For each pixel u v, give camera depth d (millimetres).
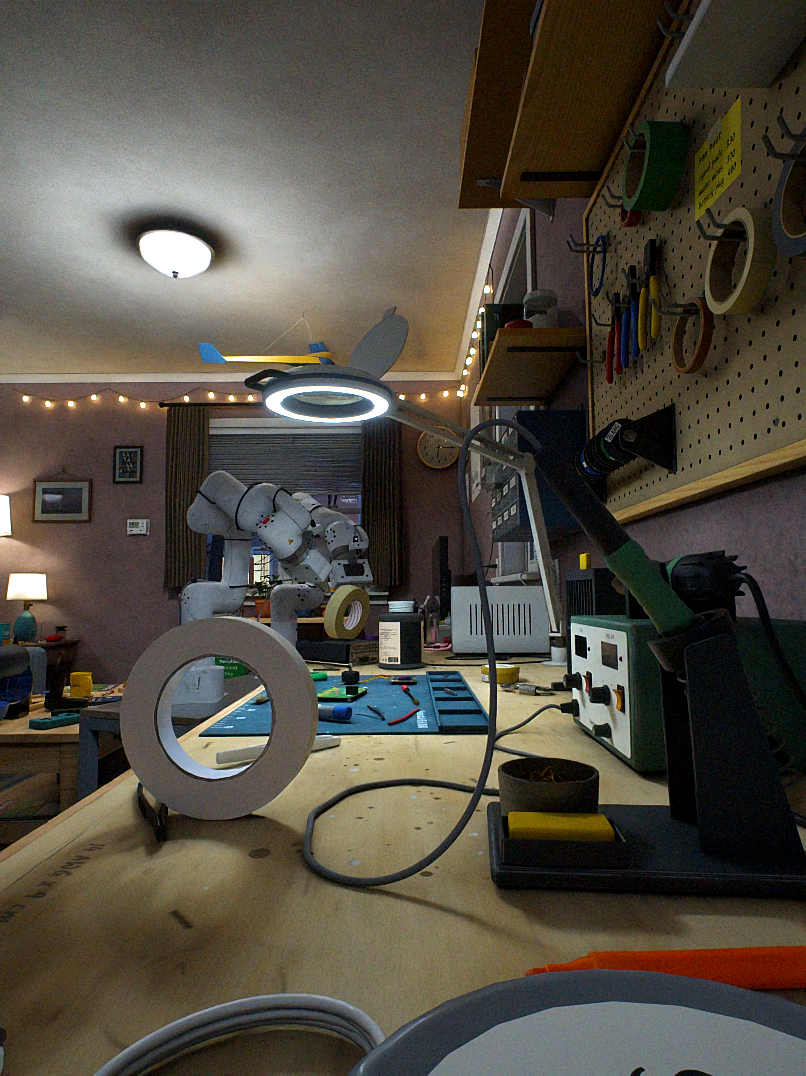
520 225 2069
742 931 267
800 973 225
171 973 241
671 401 885
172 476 4358
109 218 2623
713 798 319
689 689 325
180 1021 196
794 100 601
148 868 333
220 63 1862
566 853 303
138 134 2146
